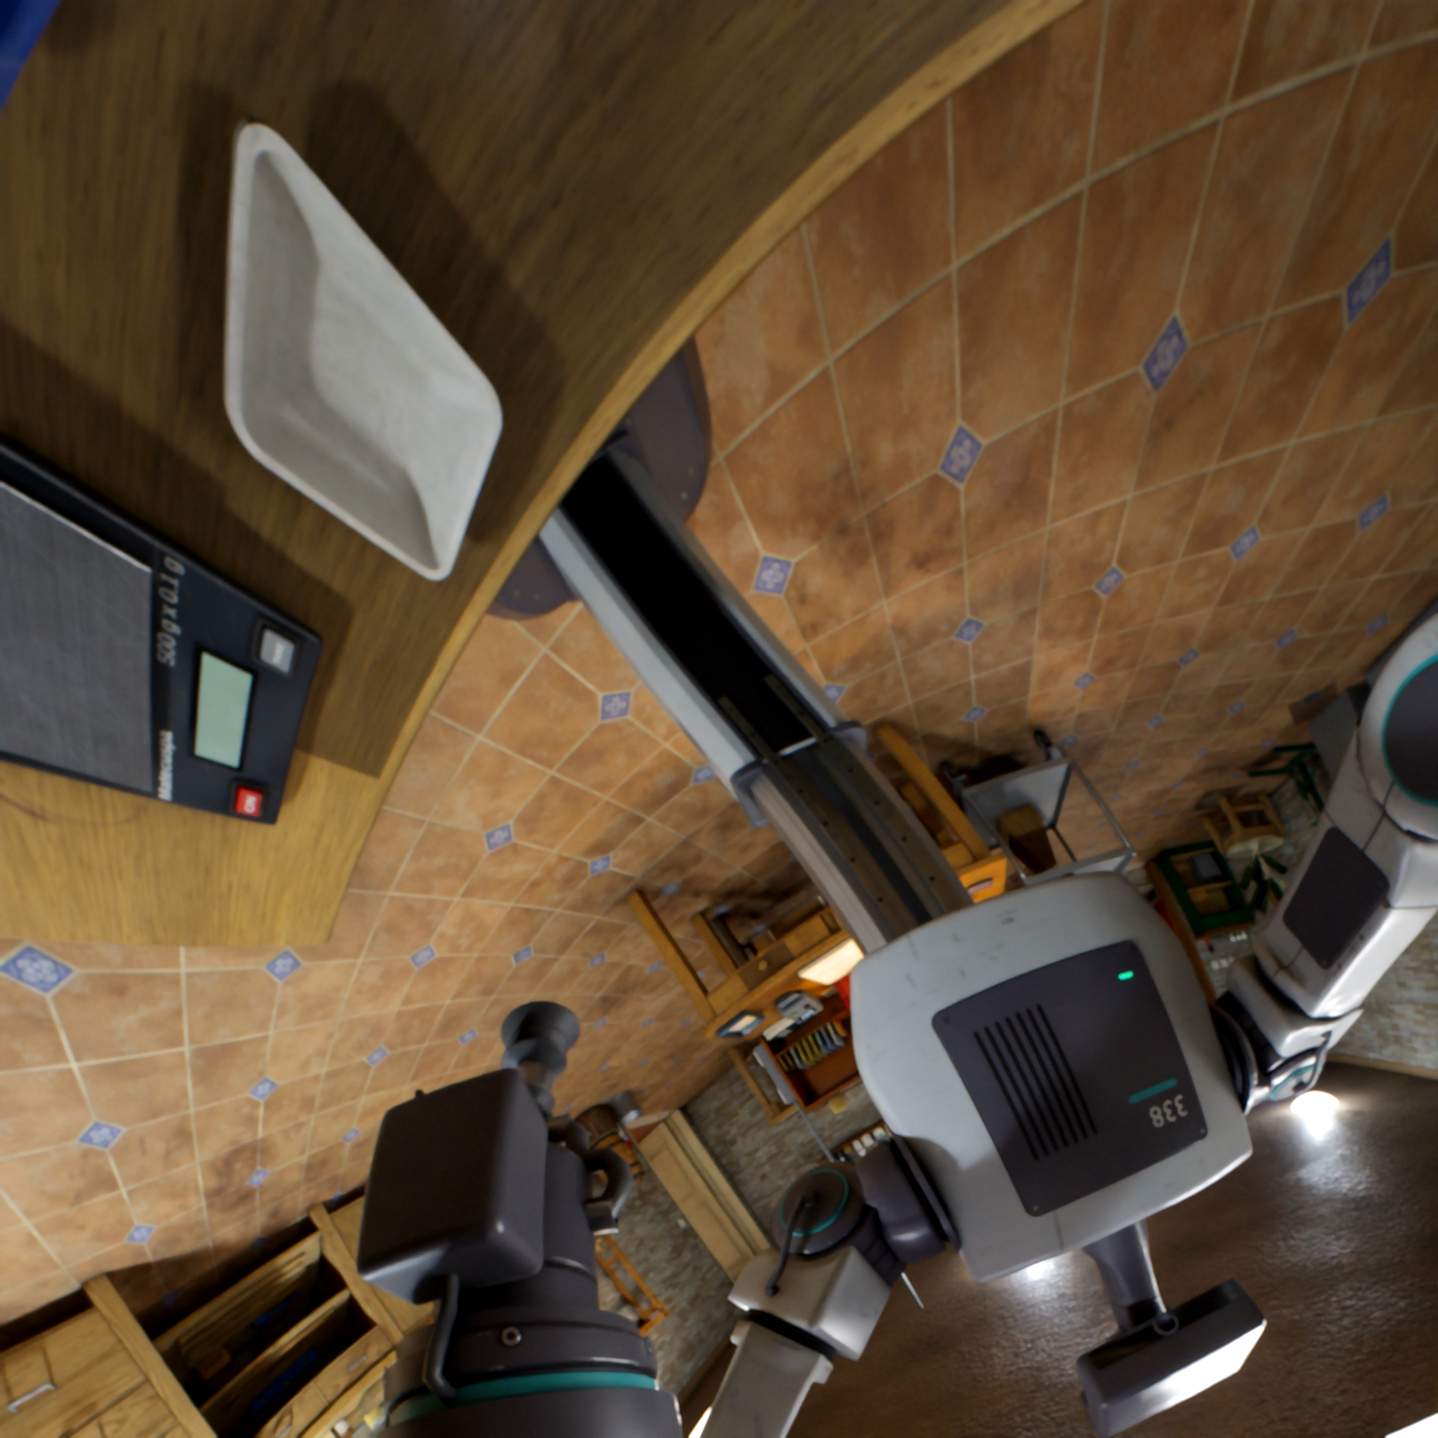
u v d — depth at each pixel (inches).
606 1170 3.73
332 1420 39.71
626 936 49.42
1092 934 9.30
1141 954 9.72
